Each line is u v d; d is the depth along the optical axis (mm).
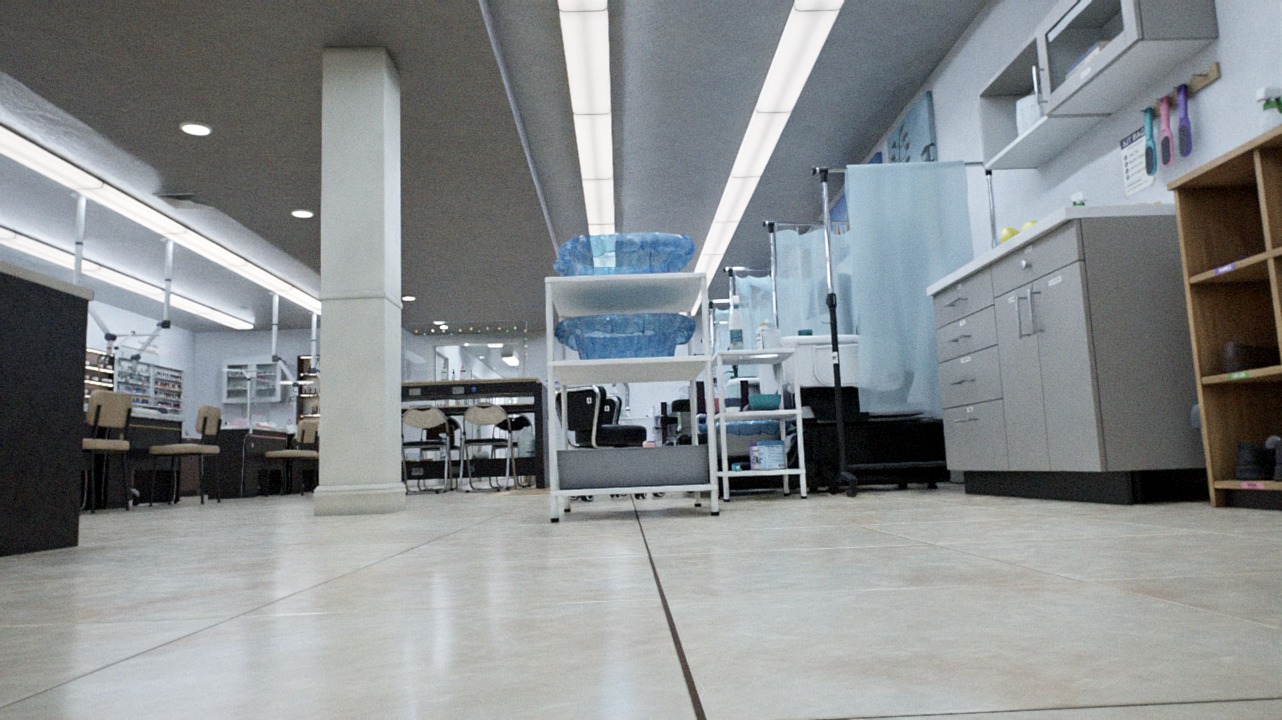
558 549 1813
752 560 1470
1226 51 2667
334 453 3943
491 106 4943
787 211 7803
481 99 4845
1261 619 814
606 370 2990
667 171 6620
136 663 812
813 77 5093
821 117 5692
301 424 9479
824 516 2540
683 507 3416
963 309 3467
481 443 7570
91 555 2141
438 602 1127
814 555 1510
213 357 12822
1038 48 3307
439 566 1566
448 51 4281
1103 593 994
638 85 5109
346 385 3984
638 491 2767
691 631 865
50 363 2403
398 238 4337
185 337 12543
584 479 2807
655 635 851
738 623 898
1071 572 1176
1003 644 750
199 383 12769
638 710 590
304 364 12822
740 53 4759
